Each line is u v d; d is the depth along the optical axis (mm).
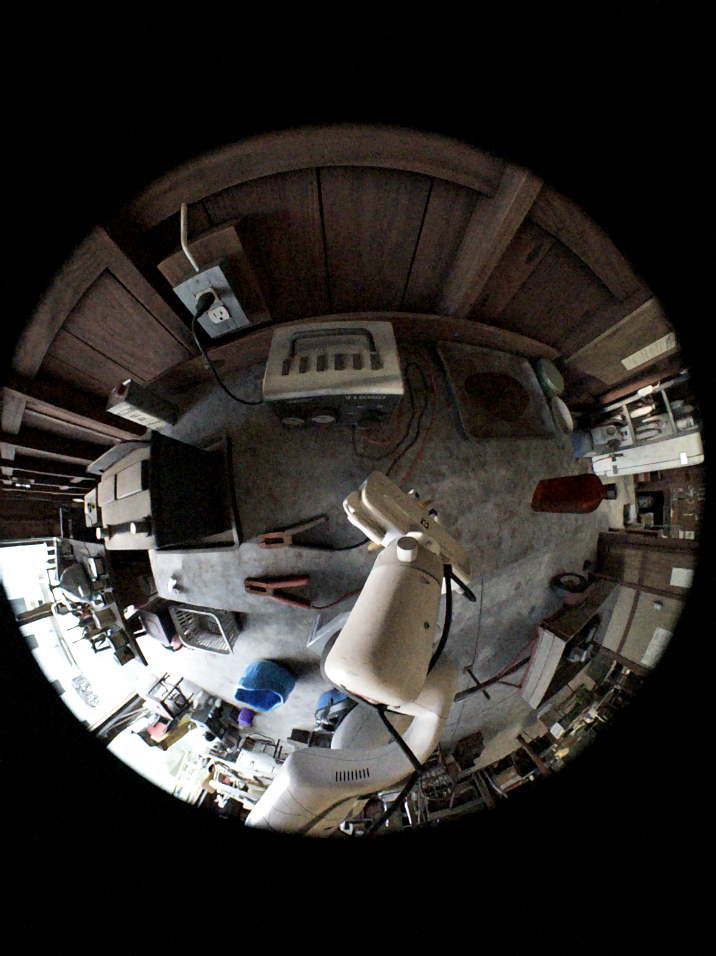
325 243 182
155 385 299
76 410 198
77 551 475
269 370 228
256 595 323
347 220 136
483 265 152
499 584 1158
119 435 533
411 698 63
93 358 162
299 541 336
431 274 247
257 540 336
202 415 365
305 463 351
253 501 344
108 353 188
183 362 286
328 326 237
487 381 368
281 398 229
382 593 127
